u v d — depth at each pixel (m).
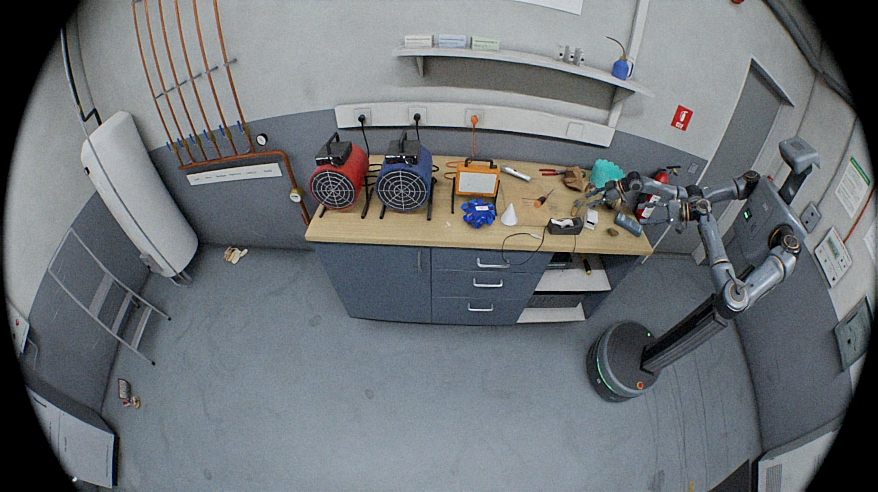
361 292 1.437
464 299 1.443
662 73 0.924
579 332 1.742
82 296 0.851
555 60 0.946
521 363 1.613
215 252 2.118
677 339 1.040
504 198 1.243
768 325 1.155
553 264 1.453
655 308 1.837
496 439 1.299
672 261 2.178
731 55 0.642
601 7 0.759
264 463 1.066
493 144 1.412
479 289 1.363
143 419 0.933
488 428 1.345
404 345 1.687
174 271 1.525
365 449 1.236
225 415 1.212
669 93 0.996
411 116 1.257
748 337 1.400
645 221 0.769
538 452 1.227
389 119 1.280
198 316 1.663
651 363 1.202
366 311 1.609
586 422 1.320
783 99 0.655
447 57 1.063
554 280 1.445
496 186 1.100
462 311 1.548
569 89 1.123
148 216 1.251
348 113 1.247
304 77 1.107
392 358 1.626
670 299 1.886
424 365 1.604
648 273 2.080
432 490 1.094
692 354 1.518
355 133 1.379
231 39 0.854
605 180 1.259
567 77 1.076
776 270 0.342
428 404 1.442
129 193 1.031
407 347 1.679
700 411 1.184
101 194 0.832
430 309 1.543
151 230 1.309
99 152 0.674
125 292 1.348
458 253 1.154
